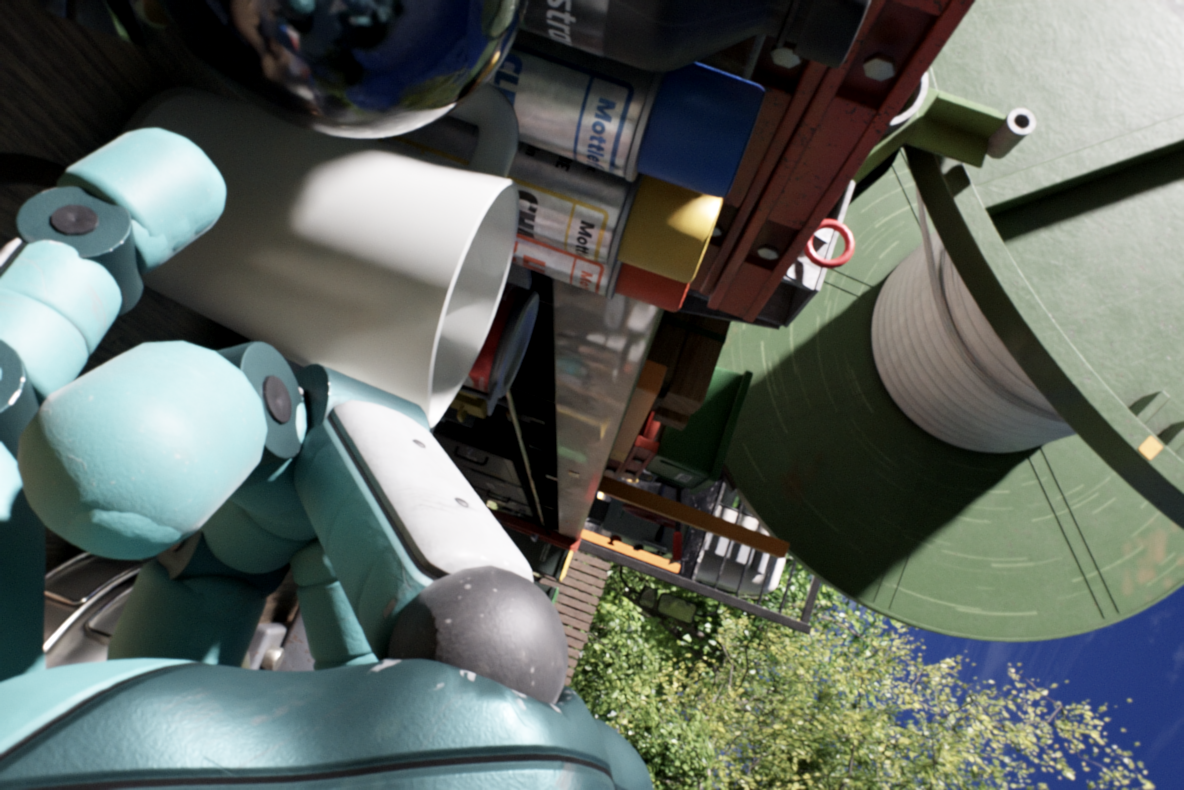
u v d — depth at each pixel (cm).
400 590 9.8
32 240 14.3
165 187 15.7
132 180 15.3
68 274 14.1
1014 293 130.6
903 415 344.9
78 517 9.3
